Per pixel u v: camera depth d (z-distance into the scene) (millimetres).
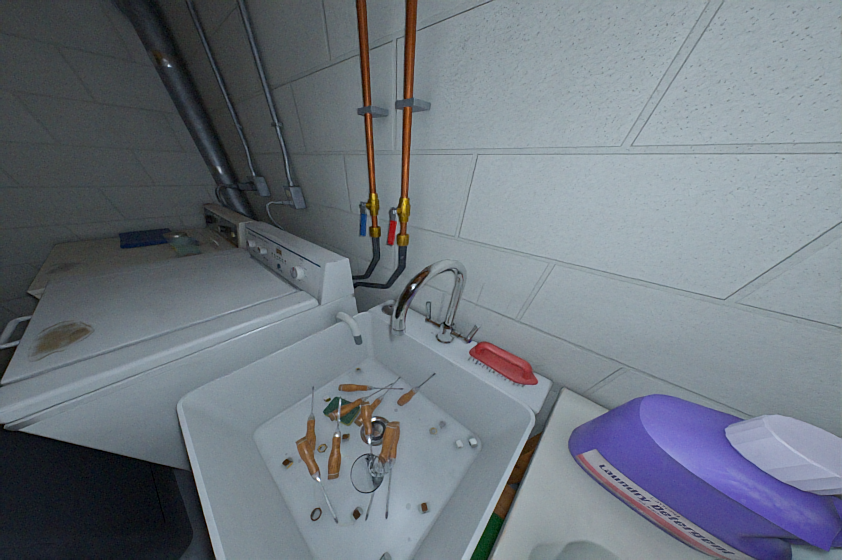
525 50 280
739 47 195
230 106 854
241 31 611
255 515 374
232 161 1181
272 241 807
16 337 1120
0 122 830
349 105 500
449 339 605
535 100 297
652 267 306
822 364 253
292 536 421
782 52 185
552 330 455
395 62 389
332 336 675
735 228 245
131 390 439
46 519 437
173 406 517
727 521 234
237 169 1194
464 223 462
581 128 283
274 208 1129
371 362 863
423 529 468
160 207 1228
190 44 835
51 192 977
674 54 217
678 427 257
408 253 627
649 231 290
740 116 211
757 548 234
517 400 468
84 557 473
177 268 783
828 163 196
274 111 685
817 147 195
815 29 173
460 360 560
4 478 429
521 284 448
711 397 337
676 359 342
